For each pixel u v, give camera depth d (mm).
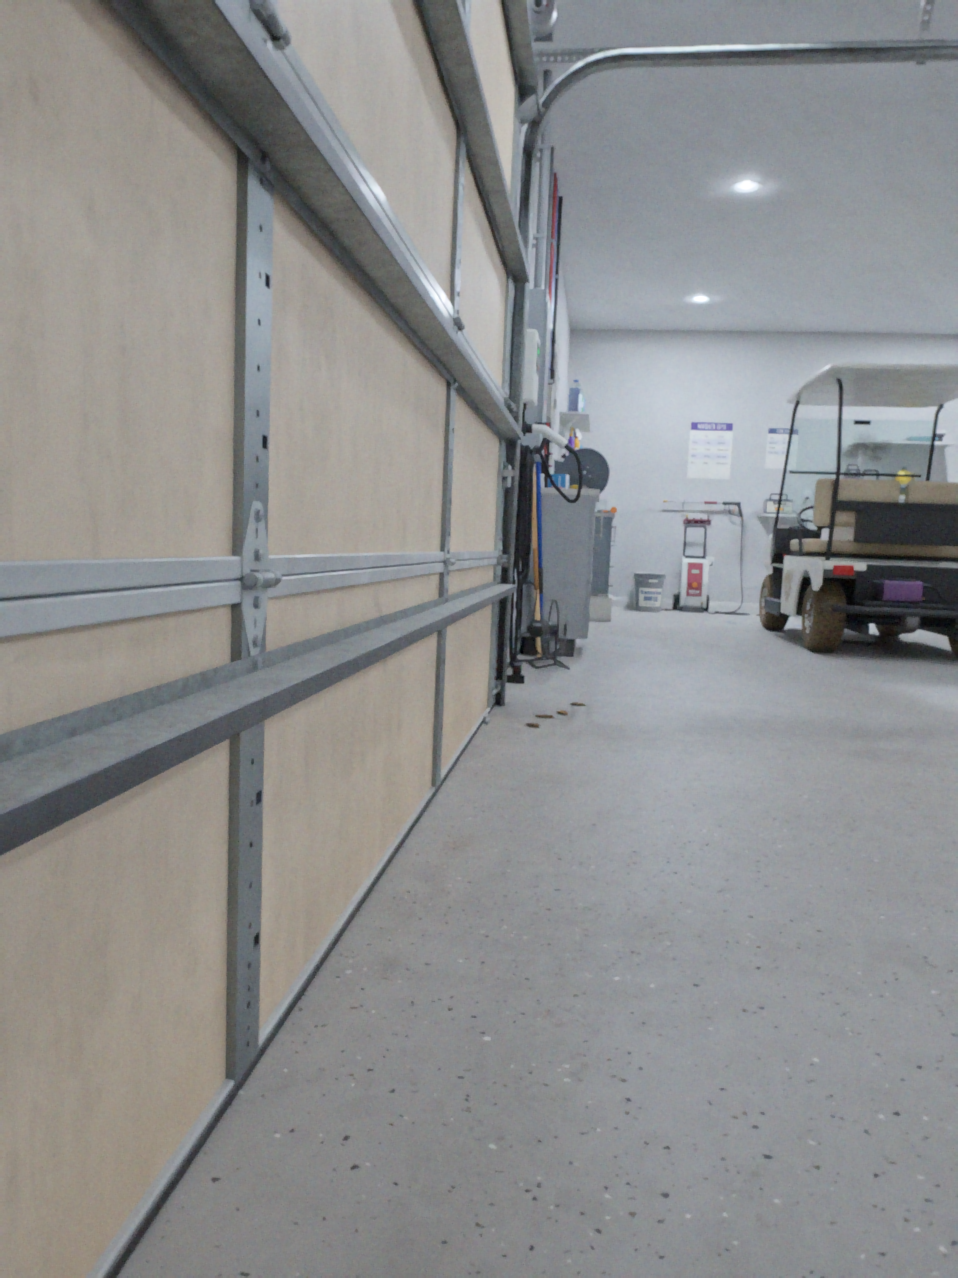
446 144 1934
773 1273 782
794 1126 985
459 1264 777
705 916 1543
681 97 4595
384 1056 1085
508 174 3037
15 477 578
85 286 642
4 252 555
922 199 5758
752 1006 1242
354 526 1382
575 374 9608
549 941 1420
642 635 6592
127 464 713
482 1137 944
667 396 9512
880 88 4425
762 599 7703
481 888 1626
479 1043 1122
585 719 3271
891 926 1534
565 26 4012
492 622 3267
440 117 1855
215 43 713
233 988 976
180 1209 826
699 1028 1179
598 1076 1062
